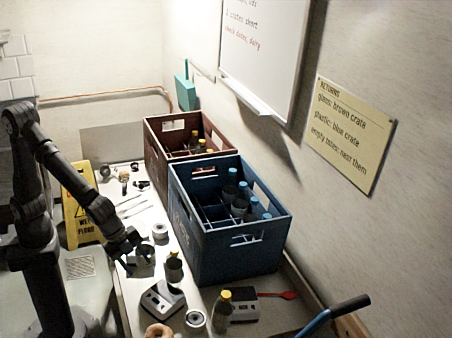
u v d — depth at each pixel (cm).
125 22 241.3
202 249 117.0
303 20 98.8
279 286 126.9
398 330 82.2
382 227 84.6
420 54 66.1
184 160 148.5
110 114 278.6
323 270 111.9
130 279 134.1
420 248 73.7
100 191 178.1
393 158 78.2
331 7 88.6
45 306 174.8
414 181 73.2
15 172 133.3
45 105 265.1
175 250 120.4
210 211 148.5
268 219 115.5
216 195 153.5
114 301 232.7
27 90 255.4
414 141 71.6
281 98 119.4
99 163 301.3
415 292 76.1
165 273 126.5
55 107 267.4
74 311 222.2
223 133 161.9
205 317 114.7
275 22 113.7
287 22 107.3
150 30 247.2
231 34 146.4
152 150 169.9
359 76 84.3
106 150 295.6
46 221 153.3
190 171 147.5
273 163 134.3
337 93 93.2
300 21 101.0
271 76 122.9
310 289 117.6
